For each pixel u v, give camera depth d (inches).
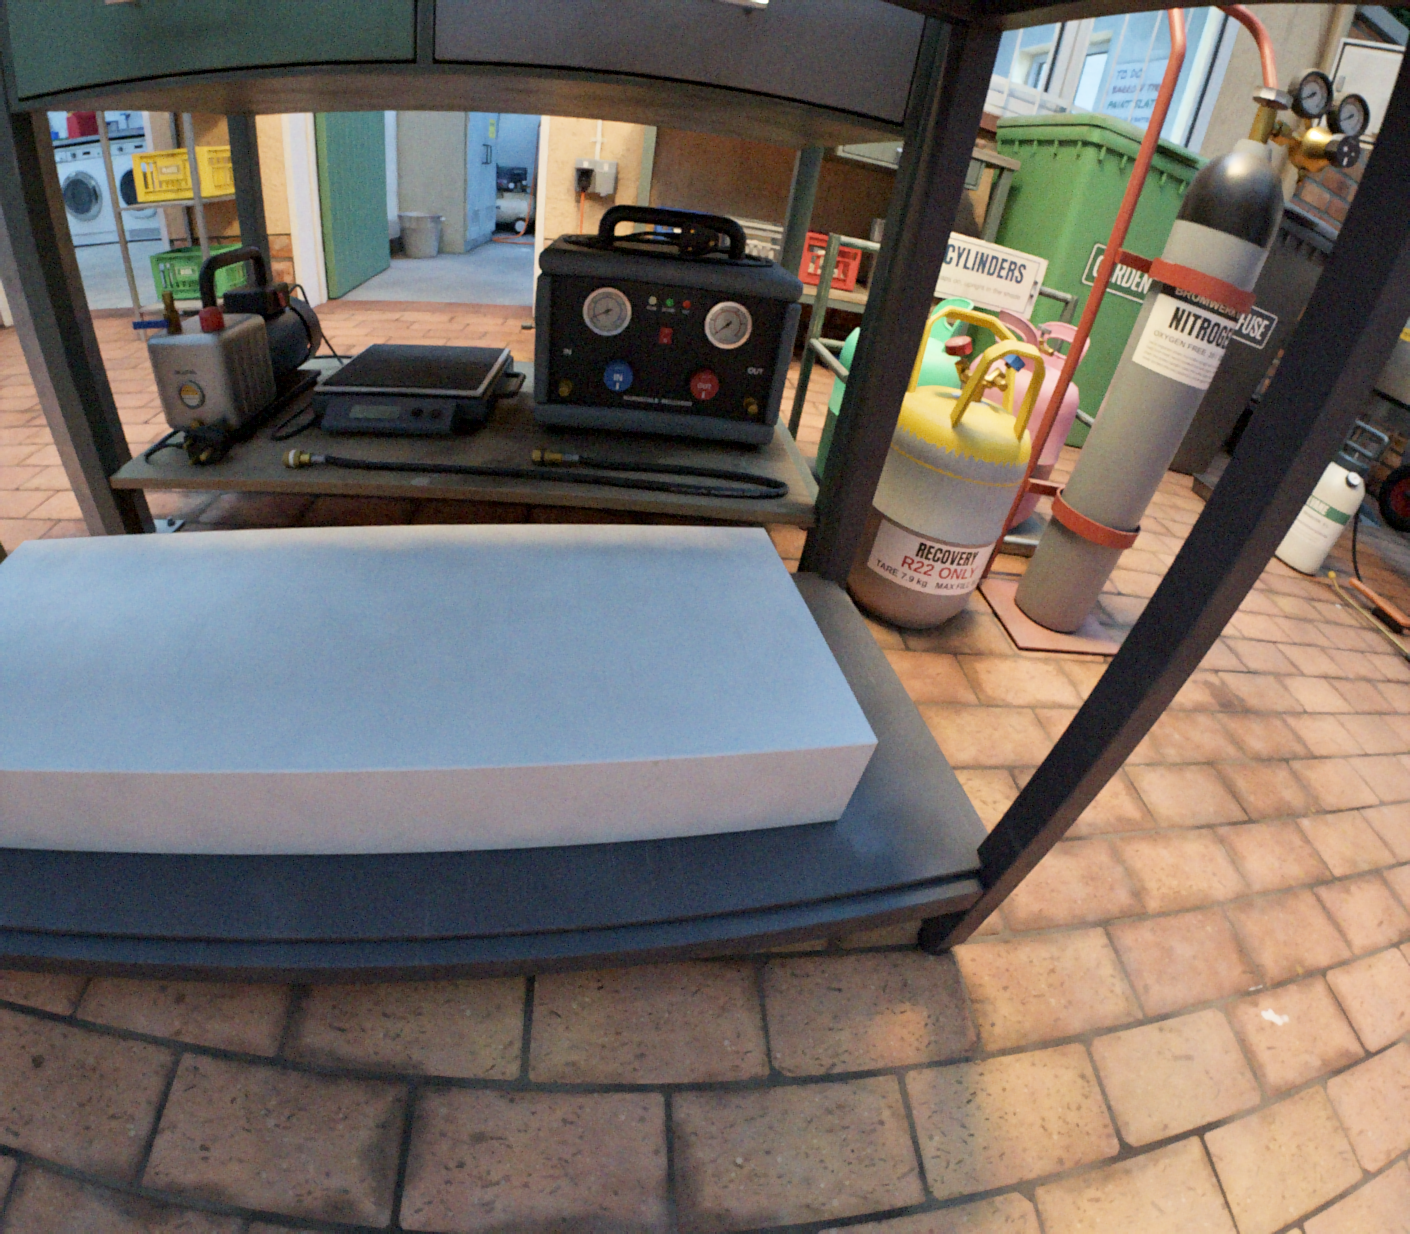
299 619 18.88
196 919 14.66
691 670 19.55
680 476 34.65
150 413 53.45
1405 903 25.95
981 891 19.62
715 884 18.35
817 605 30.31
